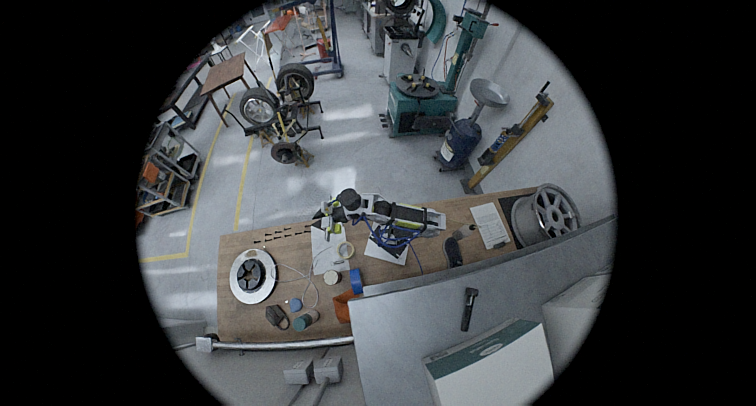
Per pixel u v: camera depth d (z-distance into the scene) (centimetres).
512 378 12.3
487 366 13.0
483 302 19.7
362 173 222.0
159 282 158.6
